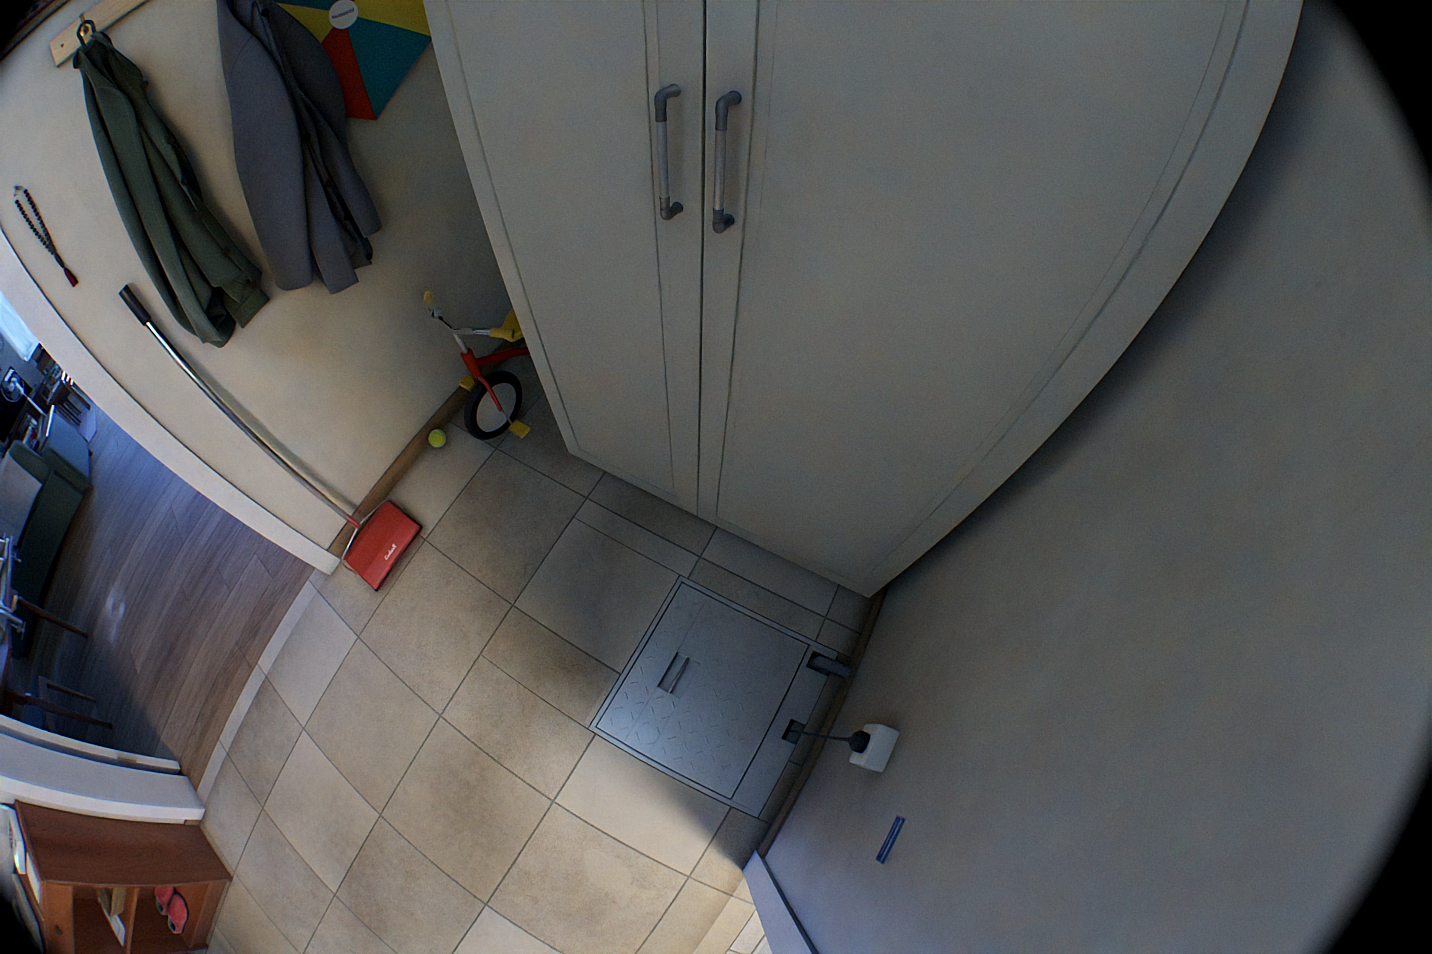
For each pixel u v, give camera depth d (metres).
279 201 0.595
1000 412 0.523
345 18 0.500
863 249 0.463
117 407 0.459
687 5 0.305
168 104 0.284
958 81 0.261
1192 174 0.173
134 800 0.446
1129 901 0.103
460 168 1.107
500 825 0.918
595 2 0.328
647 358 0.840
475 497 1.418
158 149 0.294
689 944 0.756
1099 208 0.268
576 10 0.342
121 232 0.335
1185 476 0.246
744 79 0.357
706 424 0.914
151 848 0.395
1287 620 0.097
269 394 0.876
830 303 0.548
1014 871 0.224
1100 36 0.147
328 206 0.691
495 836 0.900
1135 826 0.143
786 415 0.771
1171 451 0.275
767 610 1.231
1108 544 0.341
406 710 1.063
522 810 0.945
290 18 0.367
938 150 0.327
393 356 1.235
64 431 1.233
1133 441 0.346
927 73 0.271
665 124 0.413
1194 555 0.210
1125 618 0.273
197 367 0.649
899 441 0.675
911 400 0.599
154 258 0.397
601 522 1.372
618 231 0.619
